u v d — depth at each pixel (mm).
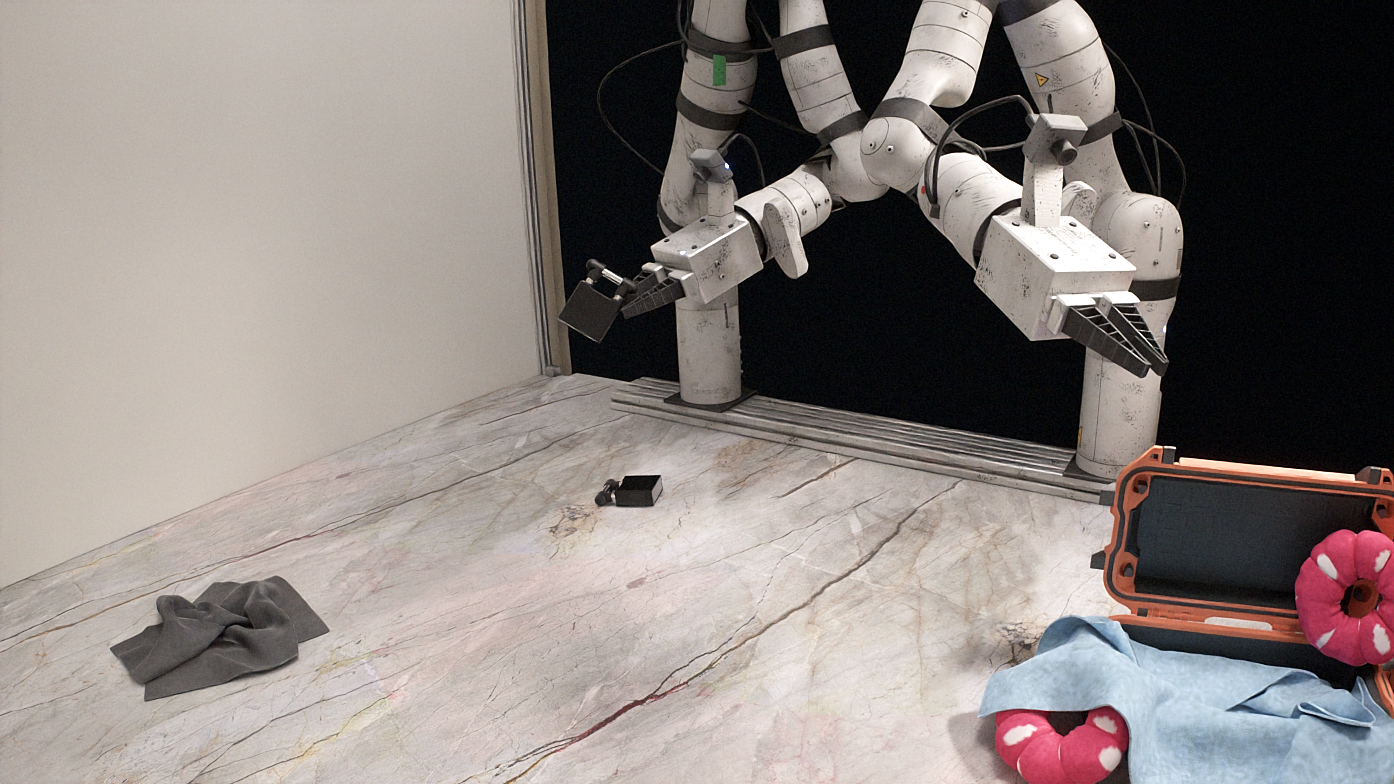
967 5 737
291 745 619
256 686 691
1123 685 541
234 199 1038
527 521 1010
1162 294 900
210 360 1045
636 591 855
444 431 1313
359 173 1198
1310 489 600
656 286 892
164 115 931
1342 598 631
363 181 1207
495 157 1415
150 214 941
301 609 816
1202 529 671
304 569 898
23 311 820
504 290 1482
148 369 970
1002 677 621
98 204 880
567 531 984
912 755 610
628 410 1367
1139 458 651
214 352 1048
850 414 1238
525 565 909
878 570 876
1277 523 643
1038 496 1020
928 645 745
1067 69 816
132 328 944
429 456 1215
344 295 1212
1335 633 579
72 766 561
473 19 1319
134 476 969
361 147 1193
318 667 724
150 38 892
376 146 1214
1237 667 627
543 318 1551
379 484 1122
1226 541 665
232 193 1034
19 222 799
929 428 1175
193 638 721
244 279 1071
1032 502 1006
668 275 897
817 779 592
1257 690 599
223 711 653
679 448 1217
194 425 1036
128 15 859
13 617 765
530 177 1464
